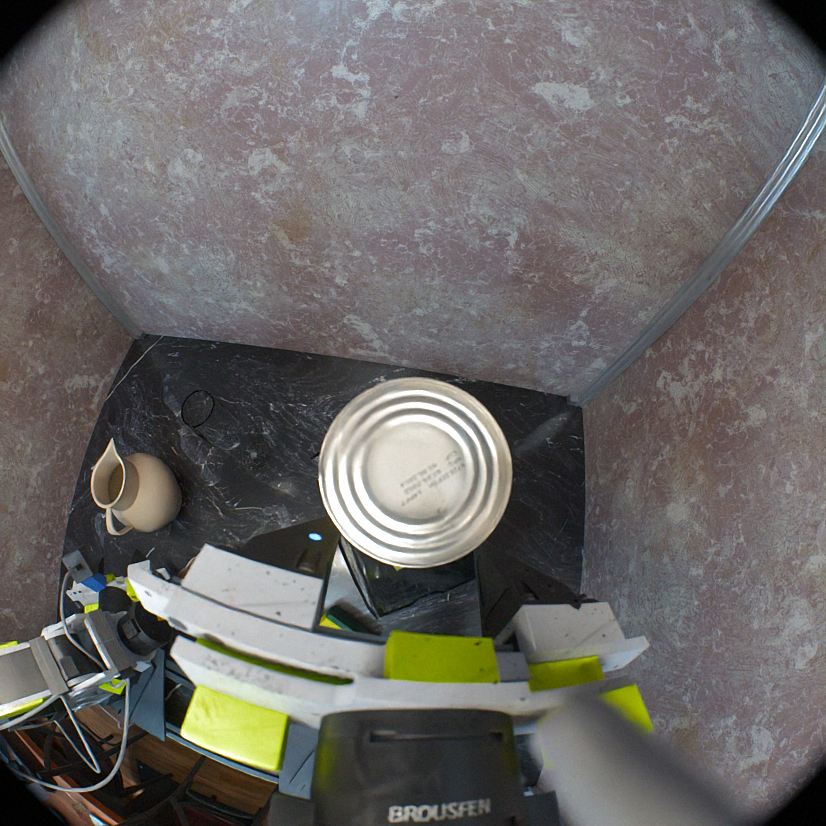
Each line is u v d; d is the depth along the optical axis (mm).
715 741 99
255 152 260
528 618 94
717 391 278
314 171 288
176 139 223
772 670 94
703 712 140
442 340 553
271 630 69
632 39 98
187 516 490
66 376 426
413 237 366
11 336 258
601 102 168
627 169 221
